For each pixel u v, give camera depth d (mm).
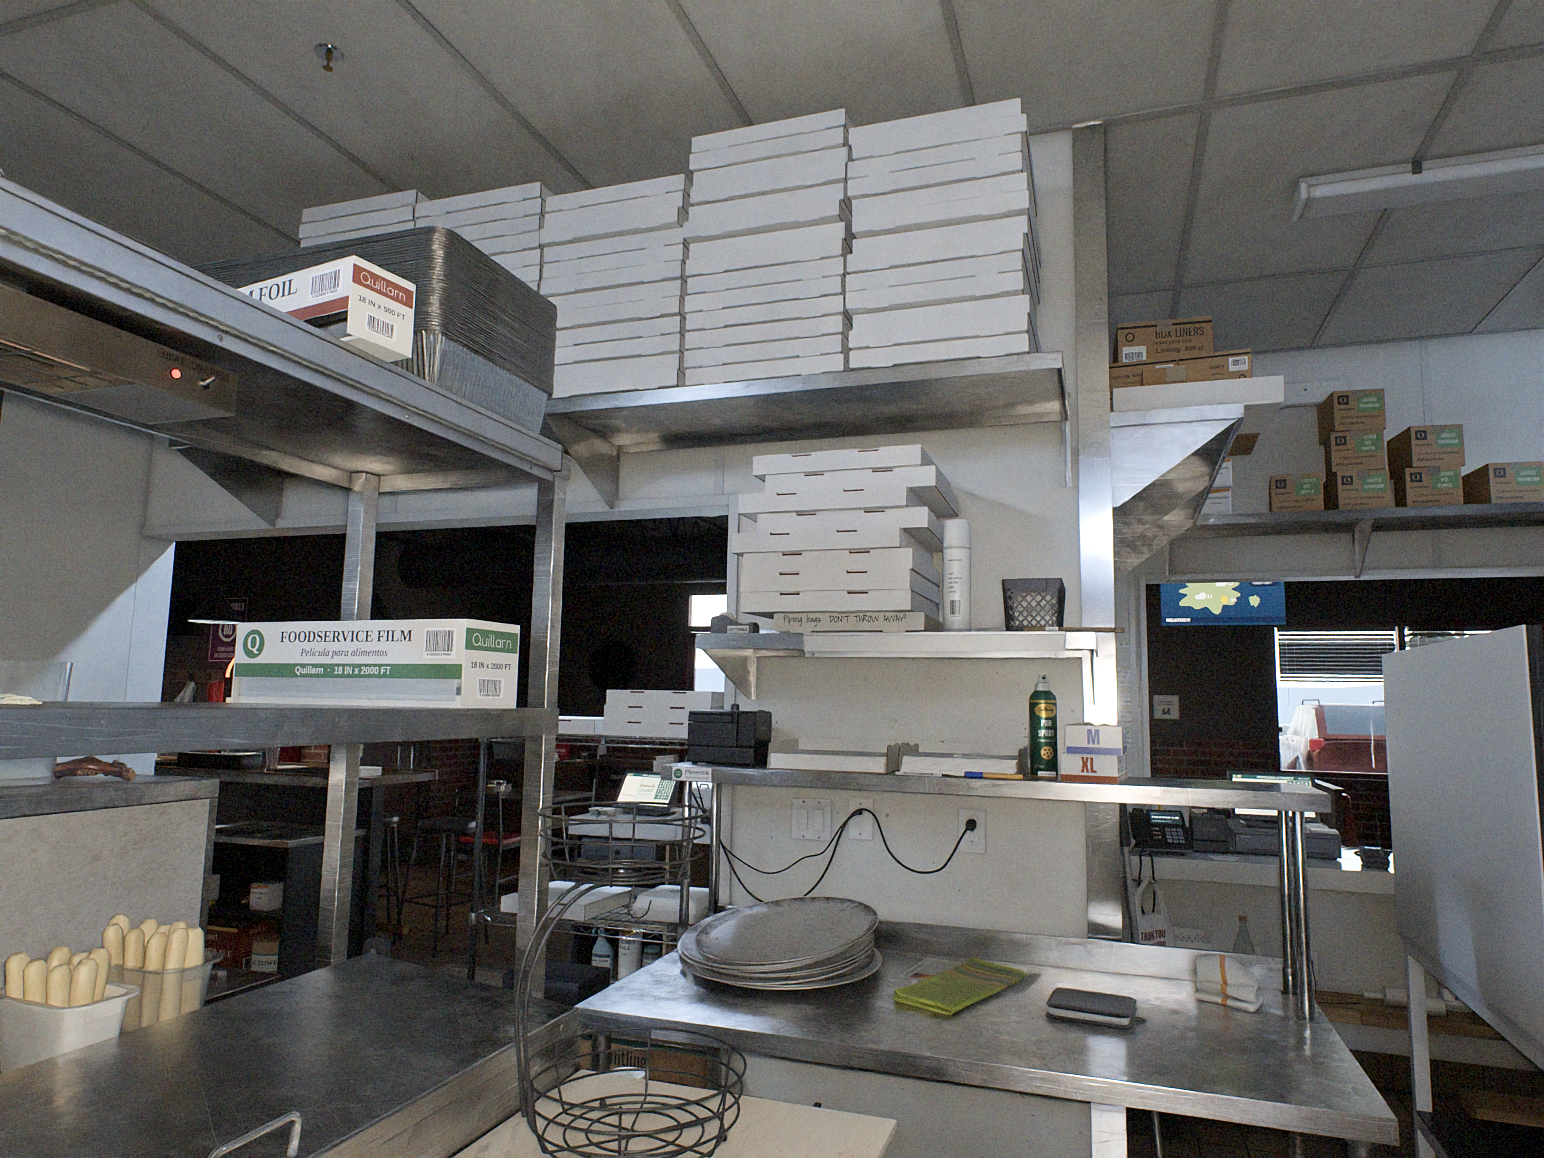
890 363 2371
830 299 2448
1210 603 8124
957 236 2374
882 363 2378
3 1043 1216
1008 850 2581
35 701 1055
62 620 3459
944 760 2376
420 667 1495
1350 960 4065
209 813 1756
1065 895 2522
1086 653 2563
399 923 5936
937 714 2684
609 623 10033
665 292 2610
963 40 2408
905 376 2360
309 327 1150
